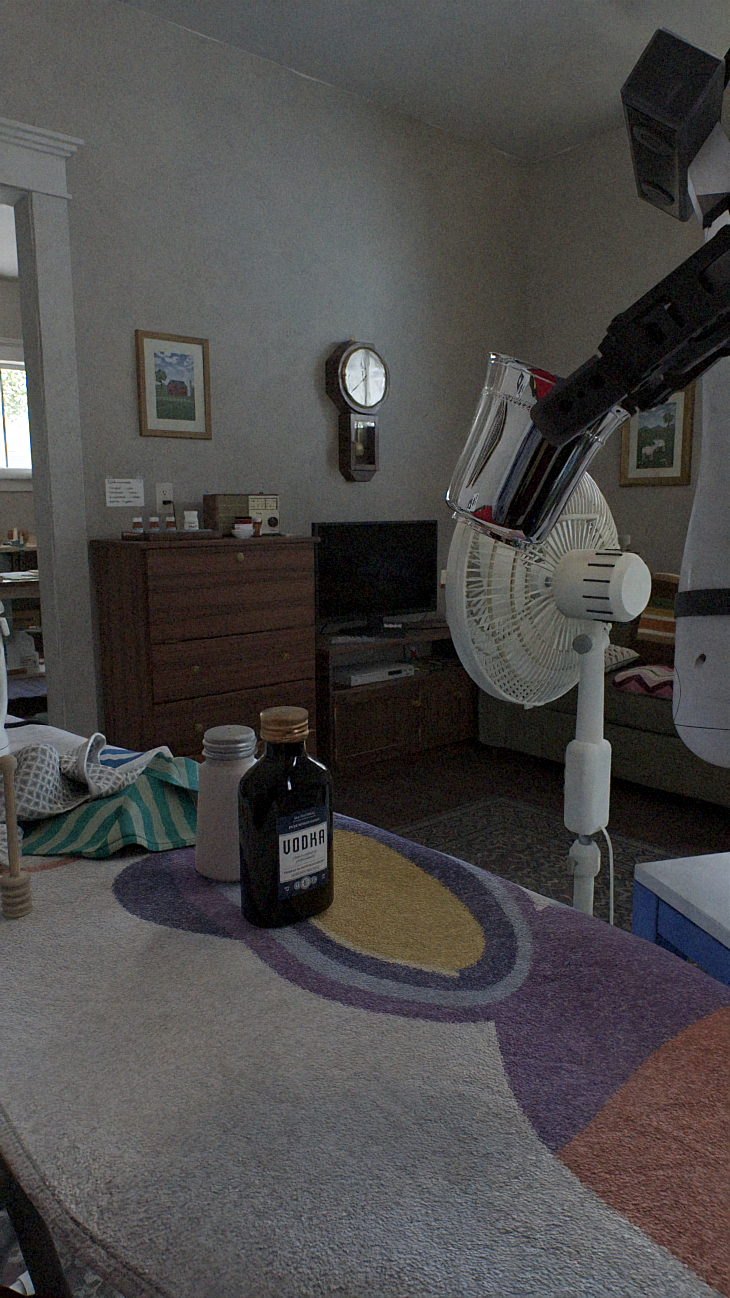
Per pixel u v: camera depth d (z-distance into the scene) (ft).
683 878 2.670
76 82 9.624
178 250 10.643
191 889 2.035
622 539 4.687
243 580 10.236
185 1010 1.547
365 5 9.922
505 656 4.788
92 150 9.826
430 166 13.115
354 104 12.078
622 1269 1.018
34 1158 1.198
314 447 12.337
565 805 5.073
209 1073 1.375
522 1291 0.979
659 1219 1.089
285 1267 1.016
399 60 11.155
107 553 10.065
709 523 2.360
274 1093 1.327
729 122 11.971
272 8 9.971
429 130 13.017
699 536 2.387
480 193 13.863
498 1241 1.056
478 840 9.909
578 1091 1.327
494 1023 1.503
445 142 13.252
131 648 9.855
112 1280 1.050
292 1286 0.994
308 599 10.897
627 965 1.604
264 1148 1.214
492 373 1.333
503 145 13.818
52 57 9.429
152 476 10.778
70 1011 1.546
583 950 1.673
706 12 10.105
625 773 11.128
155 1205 1.111
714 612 2.300
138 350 10.393
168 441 10.861
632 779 11.064
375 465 12.753
